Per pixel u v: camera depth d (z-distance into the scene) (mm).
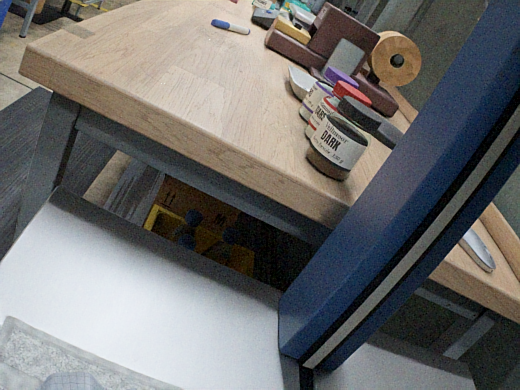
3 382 248
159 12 793
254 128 526
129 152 508
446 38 1332
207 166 471
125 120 448
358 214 405
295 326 417
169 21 768
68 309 338
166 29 709
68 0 3192
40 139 495
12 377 255
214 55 714
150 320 377
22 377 260
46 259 366
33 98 2038
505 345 634
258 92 660
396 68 1048
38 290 335
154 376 331
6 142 1666
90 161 1884
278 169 470
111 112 444
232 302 452
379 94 1044
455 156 312
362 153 504
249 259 1173
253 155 464
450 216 331
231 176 475
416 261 356
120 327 353
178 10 892
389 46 1022
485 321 616
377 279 367
